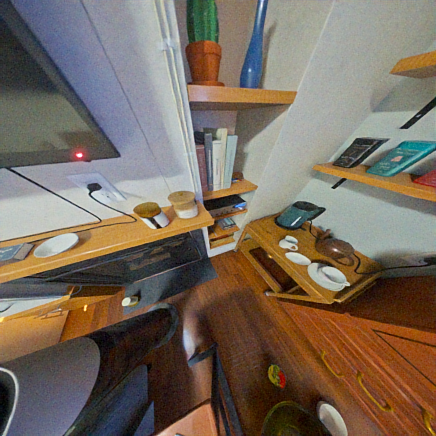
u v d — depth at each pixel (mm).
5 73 110
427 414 329
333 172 459
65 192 287
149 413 530
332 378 696
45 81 120
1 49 102
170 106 229
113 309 973
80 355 317
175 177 360
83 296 756
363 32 240
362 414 610
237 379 699
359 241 614
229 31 317
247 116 442
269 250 660
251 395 658
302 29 238
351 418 602
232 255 1342
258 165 495
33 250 299
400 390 378
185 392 669
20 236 339
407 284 452
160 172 331
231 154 399
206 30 206
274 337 831
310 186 714
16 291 518
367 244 591
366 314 392
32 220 314
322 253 578
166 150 290
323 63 259
